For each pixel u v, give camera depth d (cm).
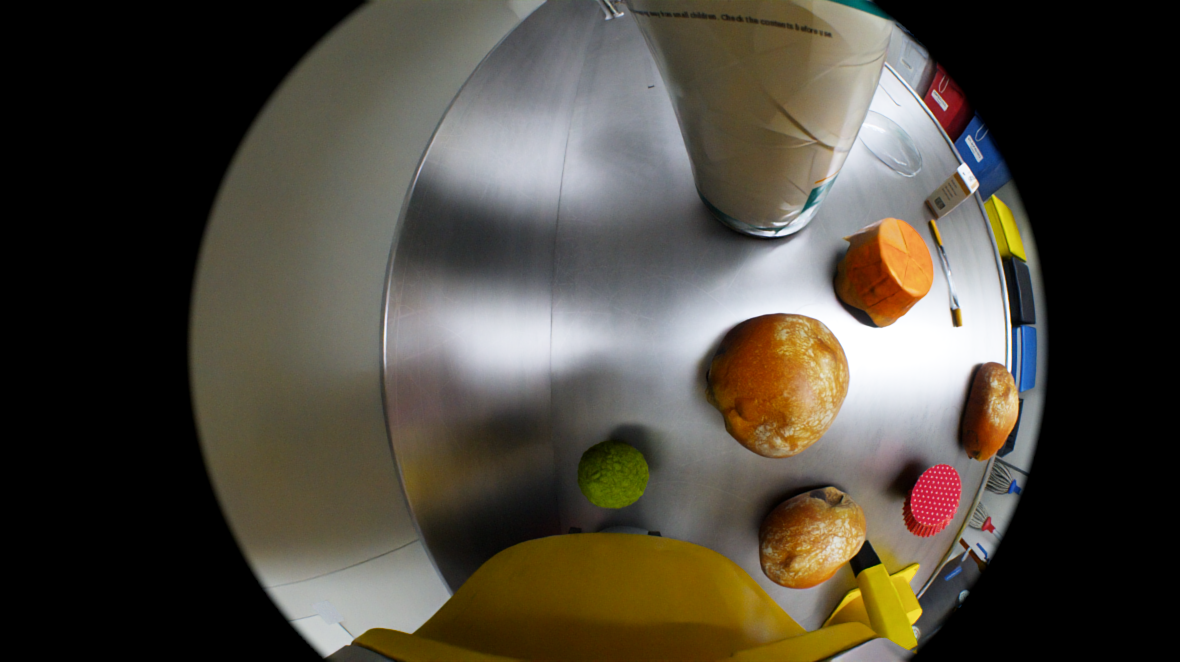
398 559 7.9
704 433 18.4
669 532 19.2
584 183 23.2
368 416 9.2
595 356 22.3
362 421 8.8
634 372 20.9
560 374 23.9
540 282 22.6
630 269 21.1
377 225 9.0
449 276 13.6
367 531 6.8
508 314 19.0
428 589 8.7
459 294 14.5
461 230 14.0
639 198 20.7
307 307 5.6
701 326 18.7
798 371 10.6
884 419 11.9
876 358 12.6
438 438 12.7
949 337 8.1
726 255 17.8
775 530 12.7
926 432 9.2
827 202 13.8
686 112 8.0
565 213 24.0
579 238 23.2
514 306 19.6
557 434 24.1
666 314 19.8
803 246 15.2
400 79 5.2
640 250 20.7
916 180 7.9
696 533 18.2
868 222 12.1
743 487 16.9
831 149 5.7
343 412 7.7
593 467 16.7
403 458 10.1
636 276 20.8
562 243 24.0
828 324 14.5
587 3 19.0
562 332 23.8
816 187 8.8
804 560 9.4
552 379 24.3
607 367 21.9
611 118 22.0
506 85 13.4
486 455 16.3
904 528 8.2
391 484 9.7
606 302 21.9
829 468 13.9
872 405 12.6
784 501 14.7
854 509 10.0
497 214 16.8
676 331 19.5
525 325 20.9
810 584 8.5
